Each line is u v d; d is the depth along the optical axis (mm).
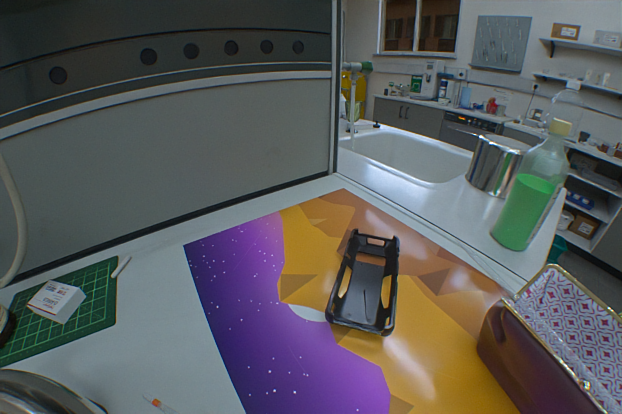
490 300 296
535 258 358
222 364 246
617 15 893
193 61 363
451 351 242
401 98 2647
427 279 343
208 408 203
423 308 300
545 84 1645
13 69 207
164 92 361
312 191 599
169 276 363
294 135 561
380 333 251
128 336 266
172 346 261
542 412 130
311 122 569
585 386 94
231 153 495
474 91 2345
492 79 2084
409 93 3125
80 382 203
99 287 330
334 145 642
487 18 1813
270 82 464
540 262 348
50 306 260
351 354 254
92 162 344
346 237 439
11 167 260
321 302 320
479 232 436
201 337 275
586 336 156
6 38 182
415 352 248
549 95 1652
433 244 411
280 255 403
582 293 160
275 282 353
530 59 1693
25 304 280
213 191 513
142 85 336
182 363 243
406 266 370
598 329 142
